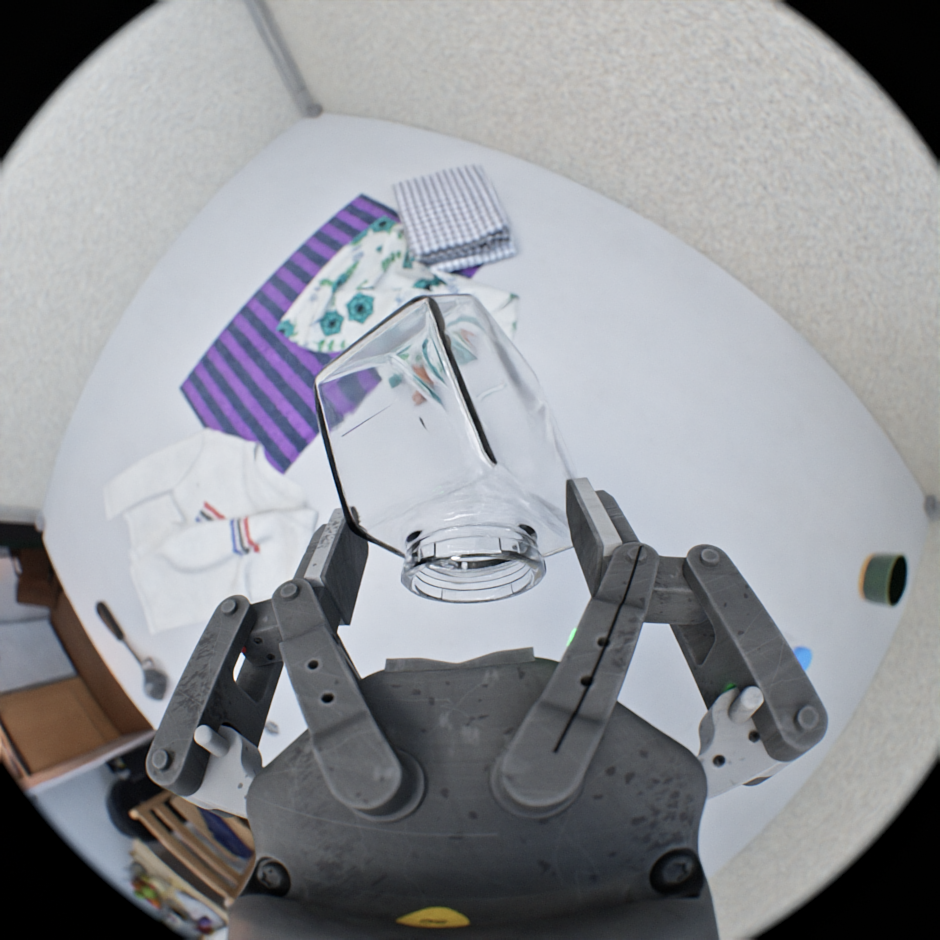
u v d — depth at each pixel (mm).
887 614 373
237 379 516
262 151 617
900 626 355
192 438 507
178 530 462
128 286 558
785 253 369
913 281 201
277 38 367
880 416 416
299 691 58
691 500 447
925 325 222
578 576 446
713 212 409
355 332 507
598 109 363
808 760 349
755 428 452
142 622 479
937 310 186
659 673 418
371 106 559
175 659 465
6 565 932
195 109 393
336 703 56
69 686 1101
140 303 578
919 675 238
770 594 417
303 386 504
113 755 794
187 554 456
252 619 86
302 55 429
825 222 271
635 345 481
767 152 256
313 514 471
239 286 549
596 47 259
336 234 541
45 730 684
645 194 467
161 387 536
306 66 465
